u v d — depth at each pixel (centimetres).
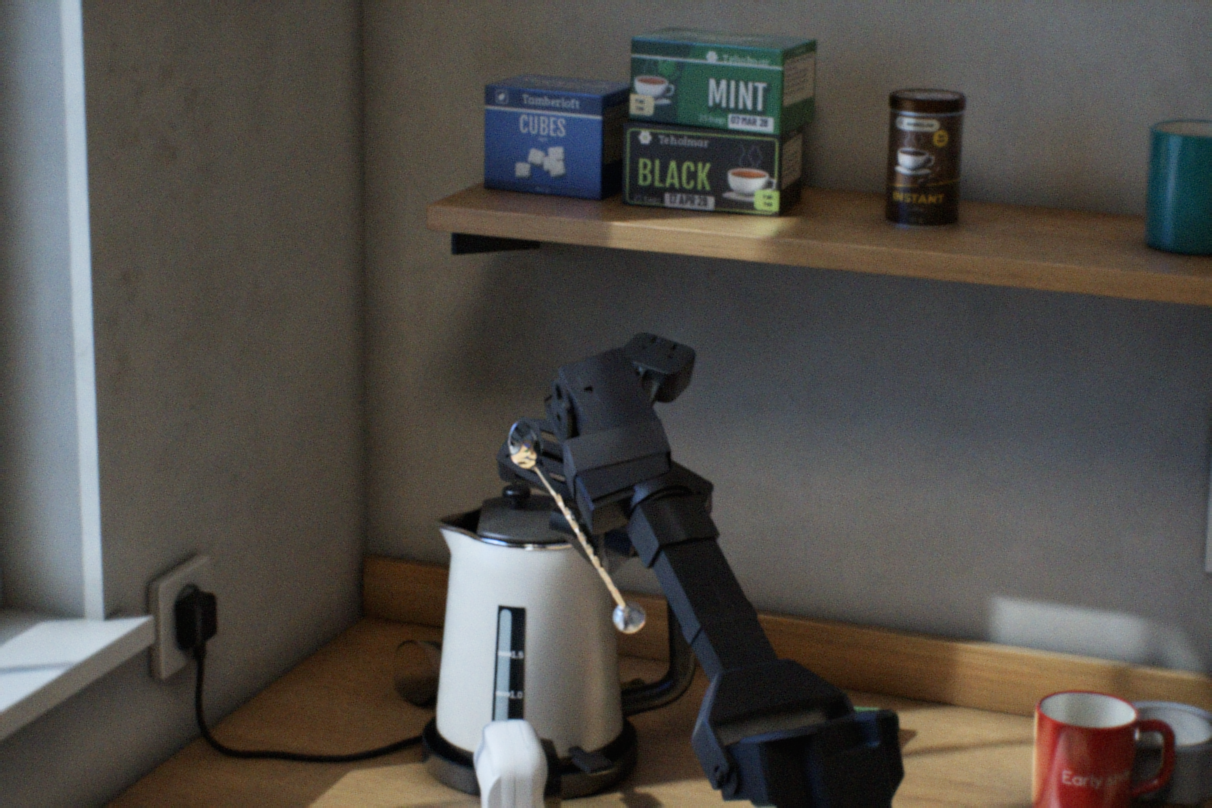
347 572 253.1
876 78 227.1
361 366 250.7
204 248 219.6
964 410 232.0
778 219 217.0
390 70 243.0
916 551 236.9
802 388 236.8
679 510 169.0
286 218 232.8
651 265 238.8
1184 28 217.0
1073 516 230.9
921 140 212.2
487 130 225.9
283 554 239.8
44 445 208.7
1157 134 205.7
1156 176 206.5
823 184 231.2
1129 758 210.6
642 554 168.9
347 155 242.7
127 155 206.3
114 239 205.9
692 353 187.4
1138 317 224.4
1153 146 206.5
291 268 234.8
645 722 232.2
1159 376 225.1
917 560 237.1
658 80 218.8
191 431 221.1
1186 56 217.5
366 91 244.4
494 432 248.7
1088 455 229.1
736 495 241.7
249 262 227.3
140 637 210.9
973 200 226.9
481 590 214.6
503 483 249.8
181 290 216.7
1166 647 231.0
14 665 201.6
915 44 225.2
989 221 217.8
